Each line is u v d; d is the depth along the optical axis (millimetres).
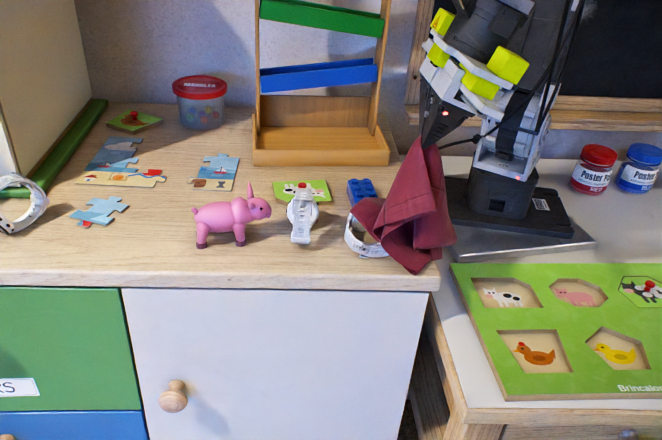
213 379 663
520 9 476
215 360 645
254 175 746
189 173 740
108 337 616
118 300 586
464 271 708
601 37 916
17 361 630
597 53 930
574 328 632
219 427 716
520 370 574
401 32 905
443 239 595
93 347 623
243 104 962
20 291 572
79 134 790
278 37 900
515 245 758
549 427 613
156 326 609
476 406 546
